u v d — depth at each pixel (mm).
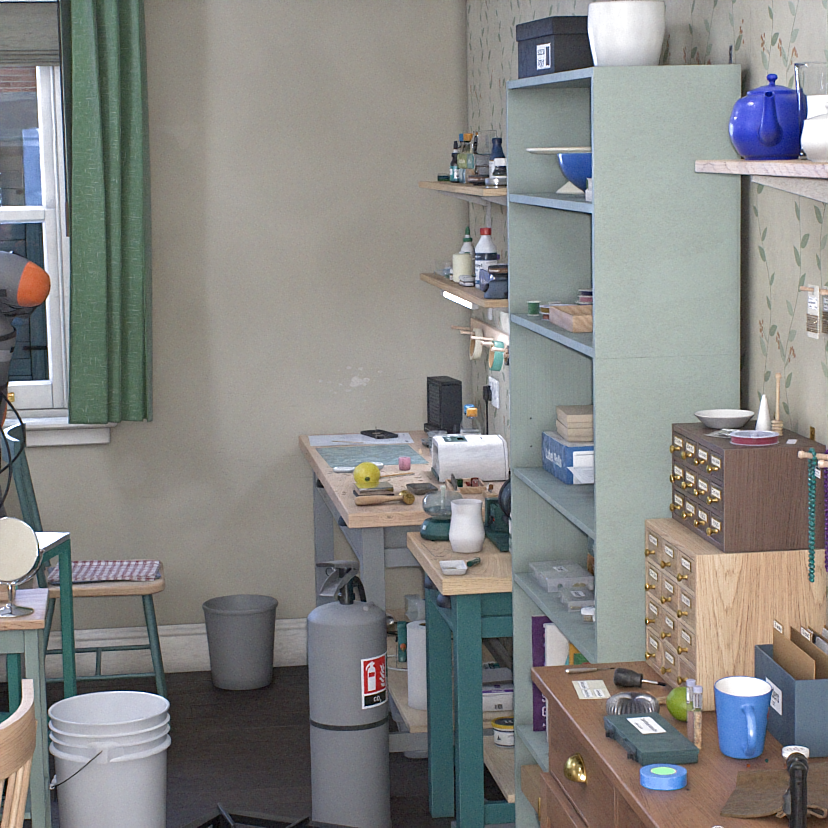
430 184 6424
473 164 6036
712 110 3800
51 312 6854
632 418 3854
